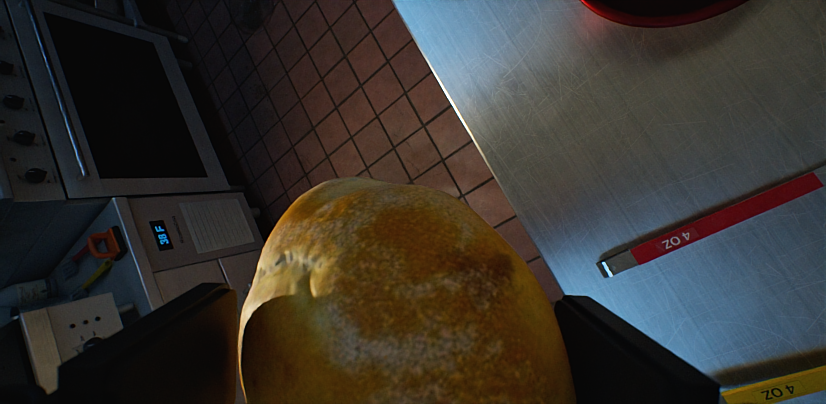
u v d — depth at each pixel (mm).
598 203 340
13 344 1037
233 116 1924
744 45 286
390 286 69
